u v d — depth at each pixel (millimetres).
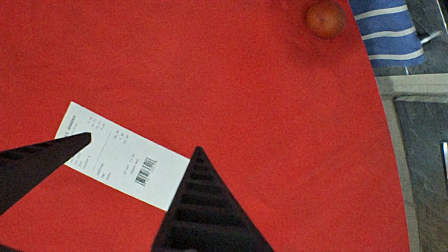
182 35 377
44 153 122
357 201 475
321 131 441
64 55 342
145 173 379
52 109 345
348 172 463
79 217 365
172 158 388
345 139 454
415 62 466
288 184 436
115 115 366
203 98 392
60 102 347
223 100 399
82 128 355
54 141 143
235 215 89
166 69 377
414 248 836
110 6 350
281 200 436
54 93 343
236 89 402
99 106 360
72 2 337
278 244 443
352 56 444
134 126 374
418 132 627
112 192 374
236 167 413
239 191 417
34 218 349
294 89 423
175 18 373
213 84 394
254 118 412
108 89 361
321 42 428
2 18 313
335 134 448
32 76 334
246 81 404
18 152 115
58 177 354
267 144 421
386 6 462
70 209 361
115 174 371
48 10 330
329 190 456
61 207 358
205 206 92
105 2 348
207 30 384
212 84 393
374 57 556
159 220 393
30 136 340
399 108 659
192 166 133
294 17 413
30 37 327
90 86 355
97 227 372
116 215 378
